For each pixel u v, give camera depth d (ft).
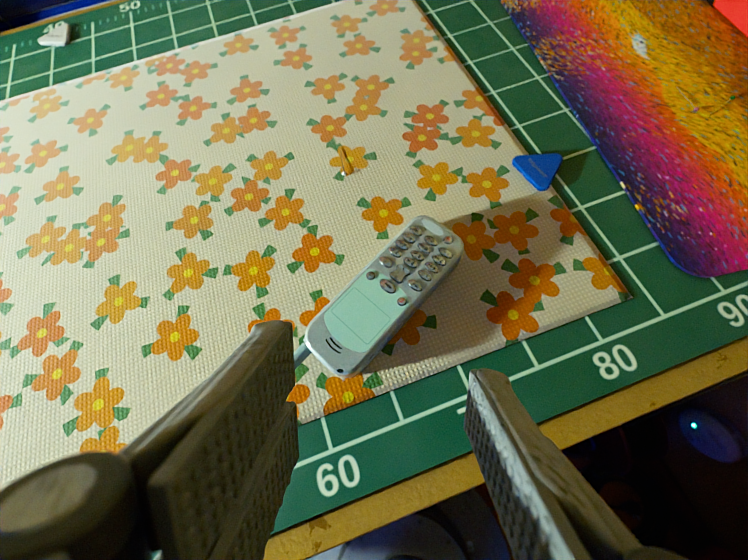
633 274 0.786
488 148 0.960
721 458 2.170
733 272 0.772
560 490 0.231
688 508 2.714
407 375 0.727
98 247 0.917
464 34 1.175
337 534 0.635
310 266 0.849
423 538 2.514
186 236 0.912
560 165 0.924
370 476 0.660
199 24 1.310
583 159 0.927
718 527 2.526
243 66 1.183
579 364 0.715
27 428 0.738
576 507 0.220
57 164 1.054
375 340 0.686
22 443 0.726
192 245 0.899
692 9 1.132
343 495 0.650
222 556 0.238
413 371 0.729
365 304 0.718
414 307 0.717
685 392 0.690
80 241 0.930
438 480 0.658
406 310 0.707
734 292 0.753
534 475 0.246
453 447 0.670
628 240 0.821
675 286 0.768
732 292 0.754
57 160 1.061
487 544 2.769
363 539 2.537
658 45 1.074
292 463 0.401
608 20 1.139
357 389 0.723
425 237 0.770
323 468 0.671
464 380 0.719
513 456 0.267
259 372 0.286
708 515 2.577
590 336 0.737
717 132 0.922
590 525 0.211
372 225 0.884
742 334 0.717
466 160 0.948
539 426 0.684
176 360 0.776
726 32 1.076
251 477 0.301
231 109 1.099
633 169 0.893
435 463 0.661
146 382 0.760
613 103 0.990
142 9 1.381
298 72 1.149
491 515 2.845
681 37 1.081
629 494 2.961
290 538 0.638
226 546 0.244
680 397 0.687
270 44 1.222
